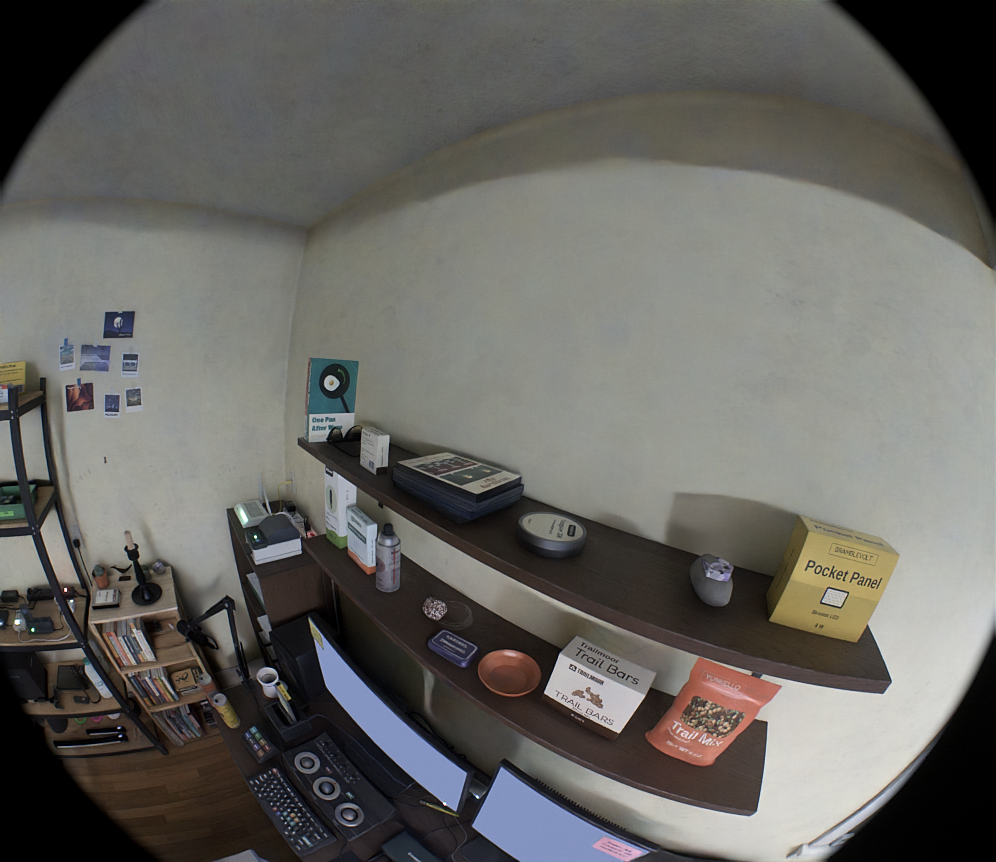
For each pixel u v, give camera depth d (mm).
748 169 324
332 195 965
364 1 193
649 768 288
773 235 327
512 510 556
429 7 229
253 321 1211
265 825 460
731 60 204
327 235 1144
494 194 636
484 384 679
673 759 294
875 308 234
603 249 507
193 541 1101
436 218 747
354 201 1007
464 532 456
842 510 289
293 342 1344
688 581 362
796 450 343
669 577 374
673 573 383
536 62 361
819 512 315
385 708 555
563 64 354
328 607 1120
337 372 785
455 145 679
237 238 1030
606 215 495
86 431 637
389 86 439
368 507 979
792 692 291
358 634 1147
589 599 328
